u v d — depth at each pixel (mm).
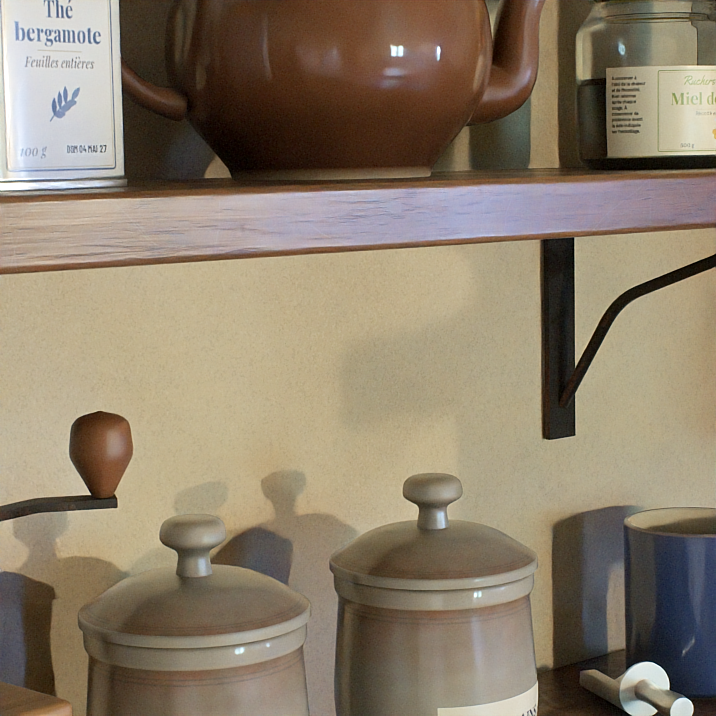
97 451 681
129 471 895
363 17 754
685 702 962
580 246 1091
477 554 845
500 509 1064
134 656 747
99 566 888
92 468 684
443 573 833
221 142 800
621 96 892
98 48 687
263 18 757
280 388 952
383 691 843
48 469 865
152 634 743
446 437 1032
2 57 653
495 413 1055
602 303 1107
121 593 773
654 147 889
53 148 672
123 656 750
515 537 1074
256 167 798
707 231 1166
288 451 959
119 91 699
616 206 782
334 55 754
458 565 837
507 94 844
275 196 663
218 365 925
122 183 701
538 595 1090
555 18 1063
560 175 778
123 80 788
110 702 759
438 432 1027
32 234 600
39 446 861
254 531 948
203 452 923
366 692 849
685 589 1021
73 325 868
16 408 852
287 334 952
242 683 751
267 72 760
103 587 890
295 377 958
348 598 855
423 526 871
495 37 853
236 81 768
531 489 1079
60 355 865
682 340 1158
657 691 978
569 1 1070
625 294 1032
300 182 727
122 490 893
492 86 841
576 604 1112
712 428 1184
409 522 889
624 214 786
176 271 904
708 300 1172
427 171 818
